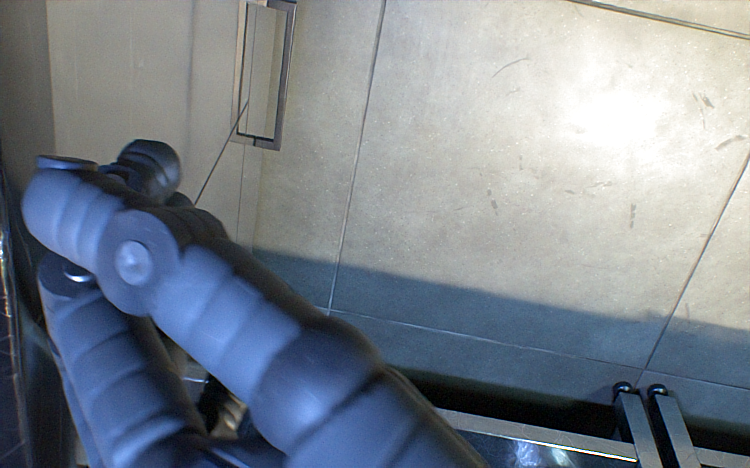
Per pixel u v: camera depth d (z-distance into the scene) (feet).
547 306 4.315
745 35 3.439
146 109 1.520
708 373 4.512
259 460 0.368
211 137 2.237
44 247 0.832
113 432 0.388
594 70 3.559
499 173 3.878
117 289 0.396
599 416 4.752
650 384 4.585
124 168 0.537
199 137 2.069
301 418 0.358
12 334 0.800
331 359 0.361
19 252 0.769
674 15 3.402
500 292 4.281
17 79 0.697
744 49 3.466
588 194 3.914
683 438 4.209
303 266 4.263
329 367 0.358
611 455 4.055
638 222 3.986
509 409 4.765
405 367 4.626
